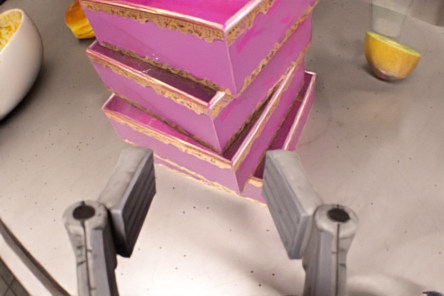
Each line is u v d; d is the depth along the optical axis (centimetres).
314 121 27.3
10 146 31.8
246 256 22.1
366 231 21.5
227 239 23.0
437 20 42.9
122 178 11.2
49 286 20.9
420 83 27.9
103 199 10.2
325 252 8.7
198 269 22.0
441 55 29.6
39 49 34.6
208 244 23.0
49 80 36.9
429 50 30.2
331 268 8.1
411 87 27.8
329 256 8.5
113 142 29.4
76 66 37.2
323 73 30.2
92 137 30.2
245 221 23.5
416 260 19.5
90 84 34.7
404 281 18.9
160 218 24.6
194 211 24.6
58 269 23.2
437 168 22.9
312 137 26.5
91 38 40.1
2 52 28.4
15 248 23.0
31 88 36.8
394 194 22.6
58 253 24.0
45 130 32.0
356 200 22.9
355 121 26.7
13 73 30.4
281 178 12.0
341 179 24.1
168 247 23.3
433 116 25.6
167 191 25.8
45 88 36.1
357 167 24.4
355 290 19.4
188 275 21.9
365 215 22.2
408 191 22.5
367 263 20.2
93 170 28.1
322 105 28.1
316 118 27.5
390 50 24.9
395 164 23.9
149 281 22.0
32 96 35.9
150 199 13.3
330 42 32.5
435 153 23.7
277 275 21.0
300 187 11.3
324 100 28.4
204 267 22.1
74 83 35.4
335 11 35.5
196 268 22.1
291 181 11.7
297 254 11.1
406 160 23.9
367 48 26.7
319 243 9.2
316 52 31.9
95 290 7.1
